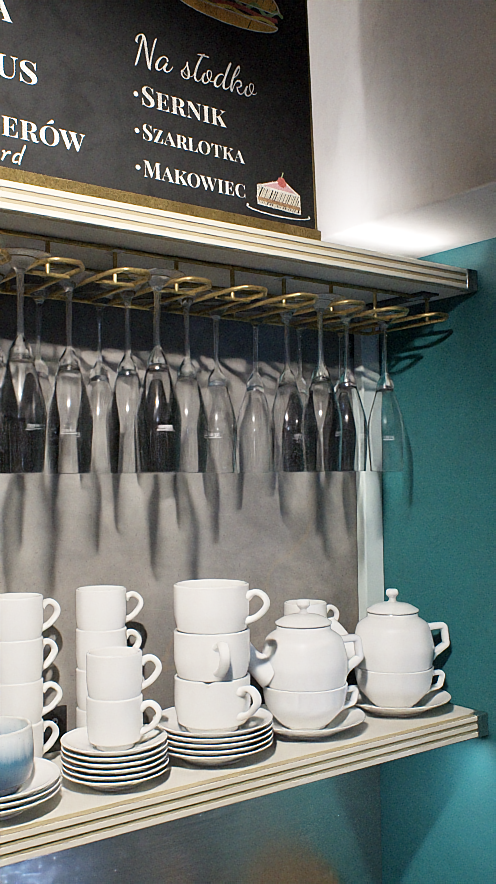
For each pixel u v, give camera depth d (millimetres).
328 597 1411
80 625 1108
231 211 1080
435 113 1126
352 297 1352
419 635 1273
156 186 1019
